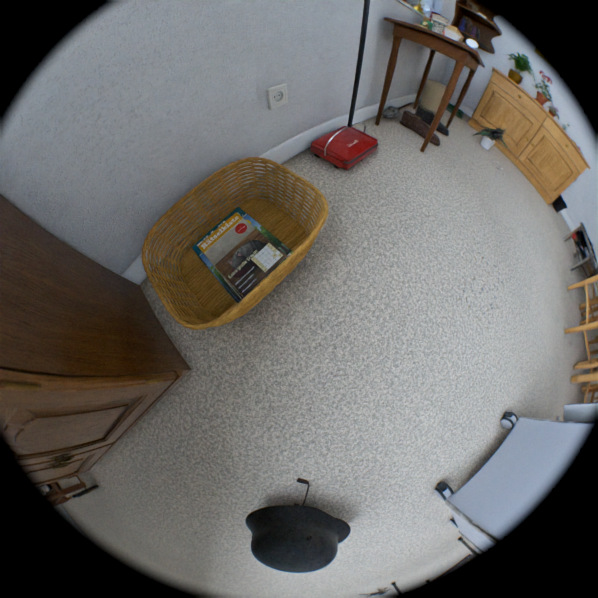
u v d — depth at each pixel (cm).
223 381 49.3
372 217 65.2
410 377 47.7
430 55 54.0
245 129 51.6
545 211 73.3
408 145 81.7
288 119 59.6
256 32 23.9
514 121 61.5
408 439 40.9
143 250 45.1
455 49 22.8
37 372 7.9
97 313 28.3
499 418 36.8
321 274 58.8
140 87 20.2
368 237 62.6
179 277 57.0
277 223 64.2
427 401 44.6
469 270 57.8
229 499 34.7
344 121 79.4
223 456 41.1
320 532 20.6
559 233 66.2
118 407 25.1
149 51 14.2
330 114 71.1
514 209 70.0
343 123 80.3
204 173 53.8
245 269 57.4
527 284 54.2
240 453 41.7
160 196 46.9
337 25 29.6
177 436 42.5
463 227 64.1
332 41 36.1
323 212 48.4
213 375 49.8
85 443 19.0
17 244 10.3
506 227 65.0
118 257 46.6
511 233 63.8
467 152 85.4
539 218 69.5
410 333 52.1
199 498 33.7
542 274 55.3
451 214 66.2
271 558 12.2
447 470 33.4
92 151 22.1
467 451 34.8
